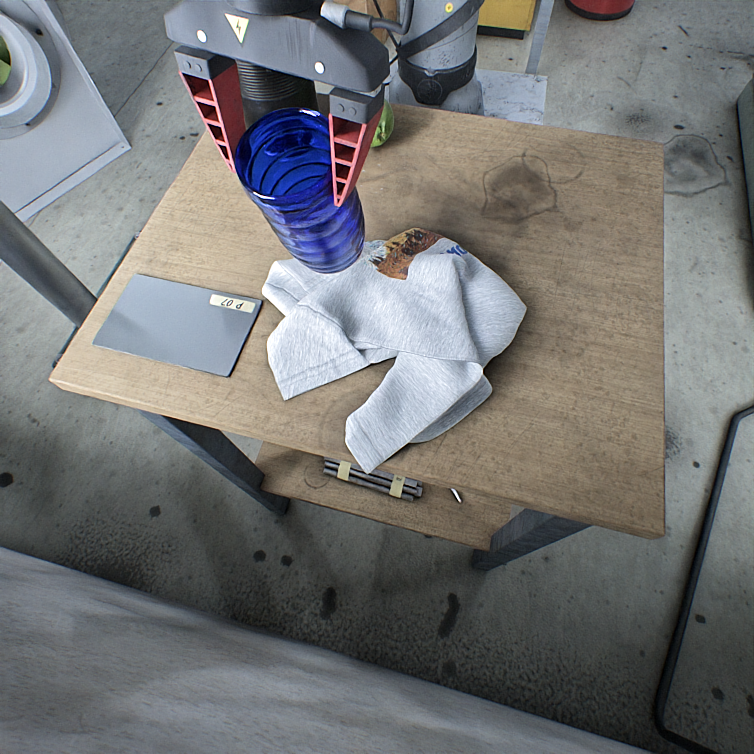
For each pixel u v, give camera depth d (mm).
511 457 424
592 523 413
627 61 1978
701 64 1956
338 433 438
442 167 593
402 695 760
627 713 982
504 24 2012
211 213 567
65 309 1118
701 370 1330
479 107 813
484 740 614
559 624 1058
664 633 1045
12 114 1492
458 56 688
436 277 473
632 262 519
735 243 1530
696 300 1435
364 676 835
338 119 301
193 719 382
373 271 497
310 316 465
